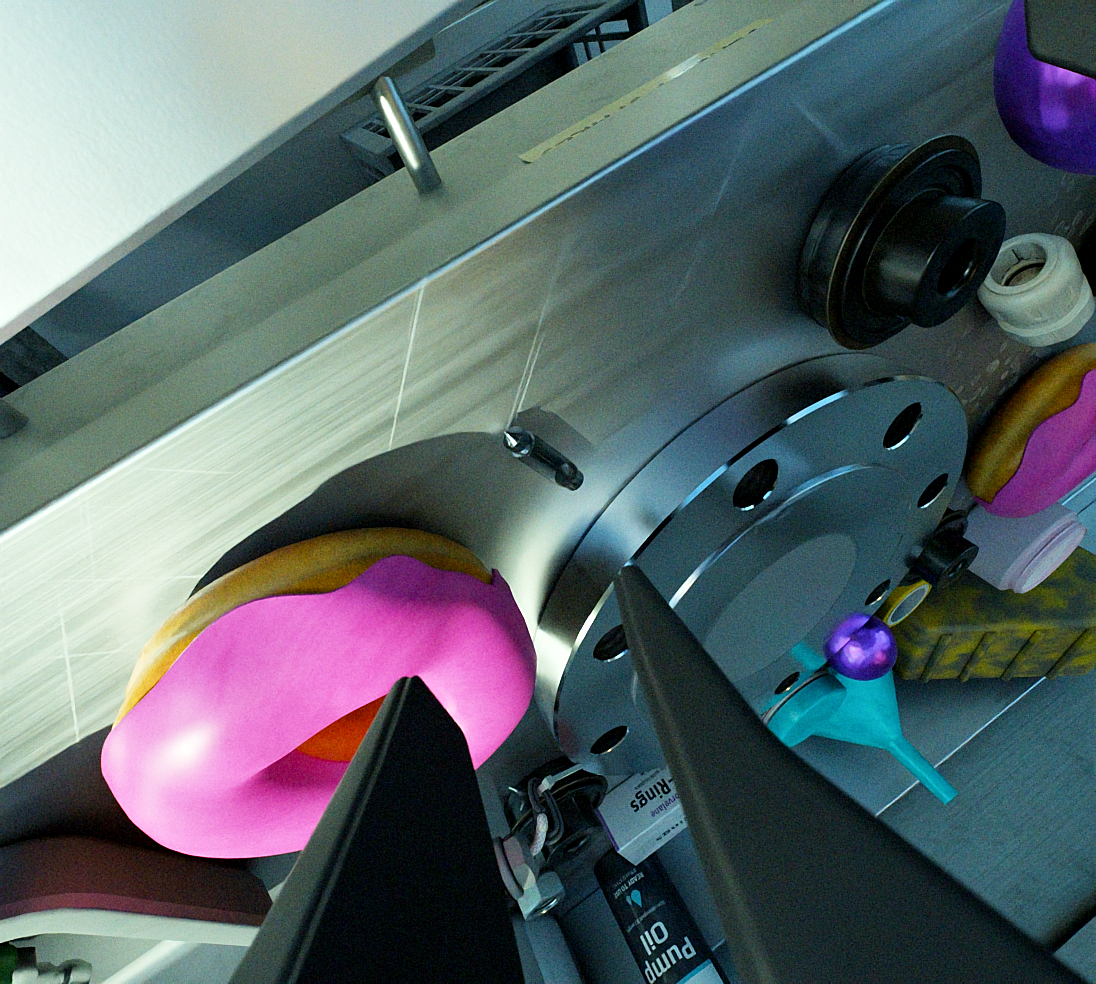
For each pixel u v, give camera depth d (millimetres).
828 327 158
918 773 382
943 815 428
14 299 61
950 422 218
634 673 210
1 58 51
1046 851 399
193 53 57
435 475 140
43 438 158
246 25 58
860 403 177
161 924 143
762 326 167
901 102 144
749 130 127
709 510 170
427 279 112
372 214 193
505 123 212
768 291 160
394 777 51
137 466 106
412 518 145
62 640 118
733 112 123
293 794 132
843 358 189
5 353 739
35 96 54
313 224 212
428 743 59
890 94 141
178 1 55
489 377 132
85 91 55
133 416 115
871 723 398
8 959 148
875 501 222
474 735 151
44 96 54
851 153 145
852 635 318
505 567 173
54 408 173
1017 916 384
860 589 275
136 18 54
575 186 116
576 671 188
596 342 141
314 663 109
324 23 60
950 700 458
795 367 183
